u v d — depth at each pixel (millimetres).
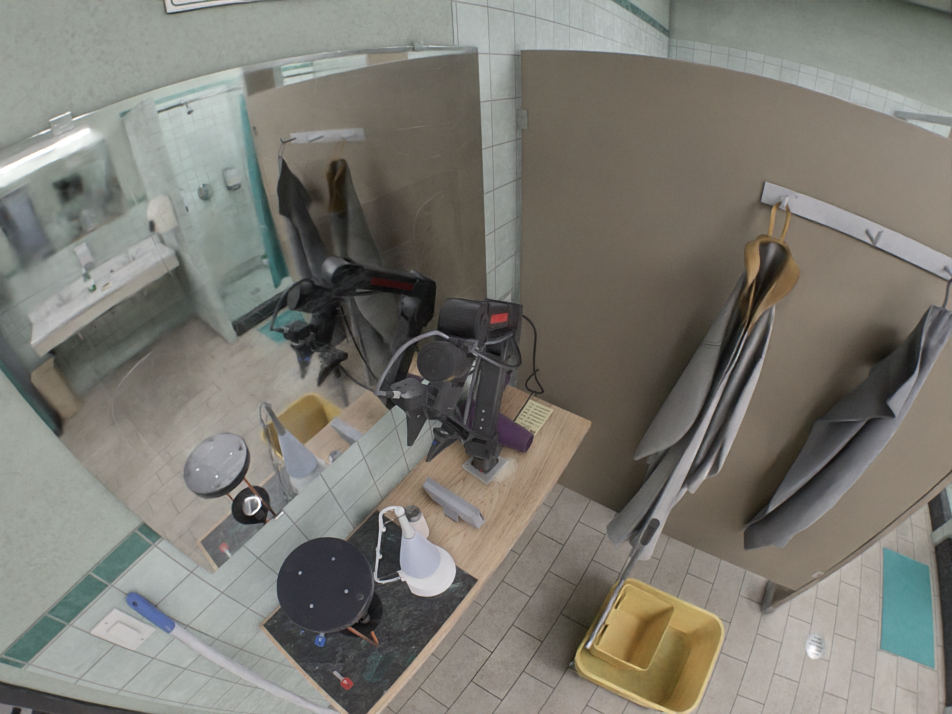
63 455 314
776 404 848
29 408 268
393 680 634
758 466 975
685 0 1515
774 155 569
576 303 1082
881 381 551
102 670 371
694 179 703
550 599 1518
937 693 709
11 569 252
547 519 1825
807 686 979
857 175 476
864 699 839
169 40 263
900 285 509
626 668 1004
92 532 359
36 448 281
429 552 730
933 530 1290
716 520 1195
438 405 656
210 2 270
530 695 1202
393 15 476
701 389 809
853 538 841
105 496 373
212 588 573
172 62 279
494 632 1421
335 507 826
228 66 335
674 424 909
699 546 1322
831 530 889
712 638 1053
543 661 1309
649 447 1032
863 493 764
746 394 759
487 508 953
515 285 1175
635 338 1026
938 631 903
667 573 1542
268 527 666
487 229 941
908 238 455
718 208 706
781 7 1224
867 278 556
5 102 160
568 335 1164
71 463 325
